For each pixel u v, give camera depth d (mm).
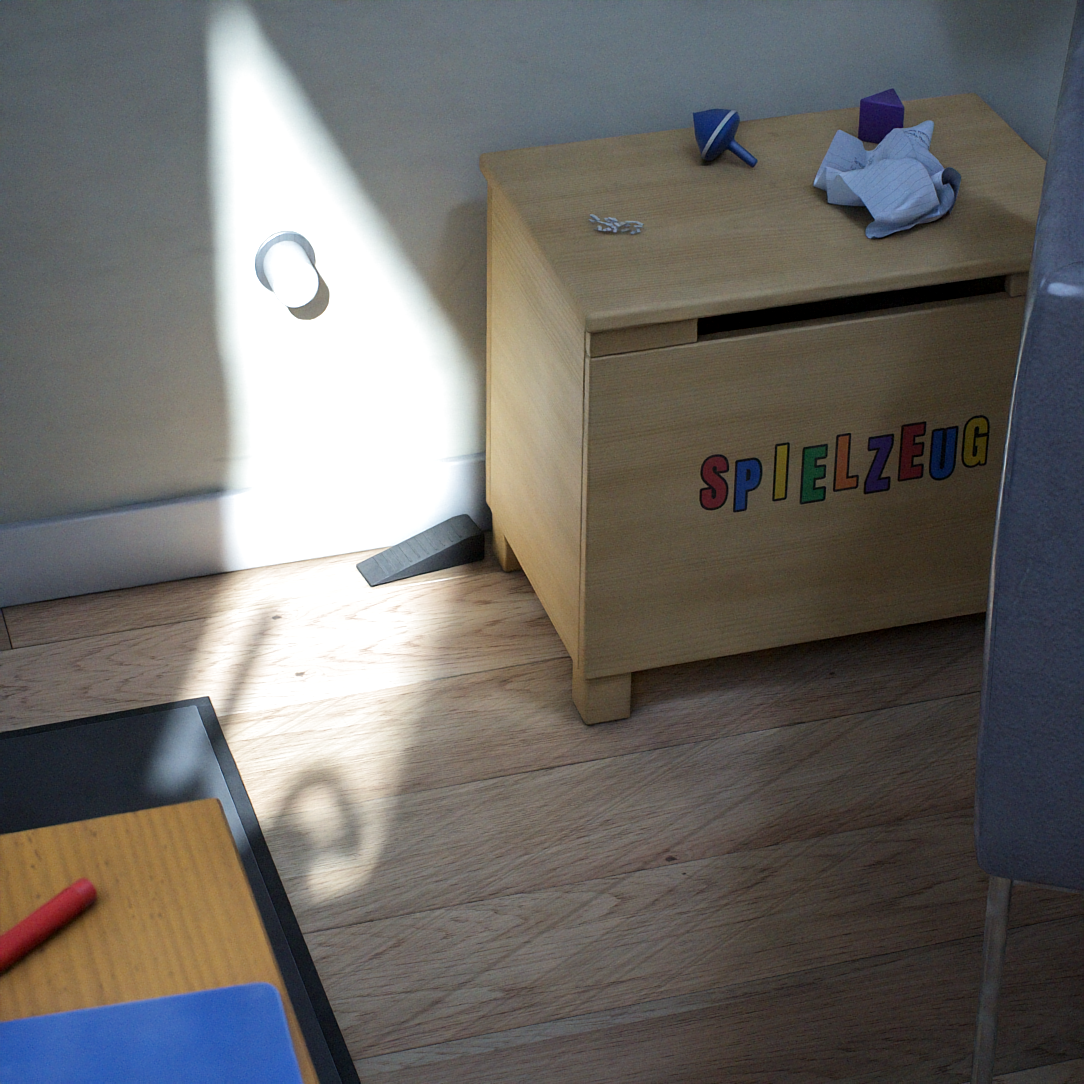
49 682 2892
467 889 2636
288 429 3019
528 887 2639
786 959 2561
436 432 3071
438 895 2629
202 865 1299
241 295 2939
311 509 3051
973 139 2936
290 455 3033
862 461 2792
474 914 2607
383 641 2956
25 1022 1209
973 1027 2492
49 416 2935
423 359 3030
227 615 2992
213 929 1263
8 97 2781
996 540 2043
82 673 2905
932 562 2868
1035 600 2043
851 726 2846
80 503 2987
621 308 2636
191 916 1270
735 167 2877
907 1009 2510
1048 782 2103
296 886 2637
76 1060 1190
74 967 1242
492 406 2999
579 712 2854
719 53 2976
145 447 2981
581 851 2682
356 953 2562
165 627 2973
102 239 2870
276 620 2985
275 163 2888
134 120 2827
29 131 2801
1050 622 2047
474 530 3069
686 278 2684
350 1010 2501
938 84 3065
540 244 2741
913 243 2747
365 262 2963
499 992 2522
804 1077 2439
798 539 2810
